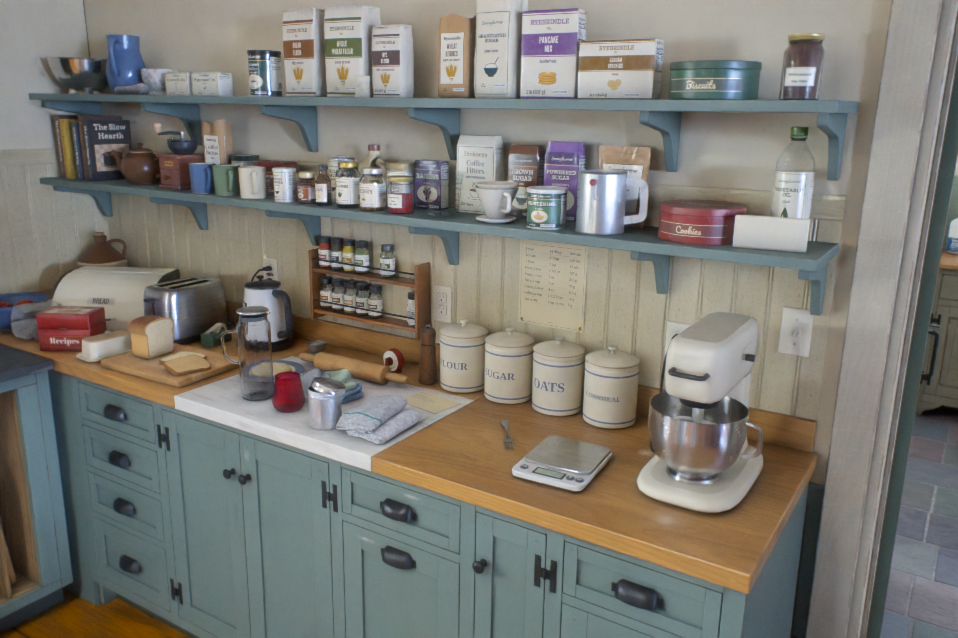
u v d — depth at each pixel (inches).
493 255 91.51
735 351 64.09
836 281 72.30
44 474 102.95
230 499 88.81
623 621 63.90
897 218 67.97
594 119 81.66
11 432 101.40
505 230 78.03
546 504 65.17
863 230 69.55
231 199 98.49
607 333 85.79
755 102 63.19
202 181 102.32
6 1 113.31
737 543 59.82
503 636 71.46
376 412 78.26
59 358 100.53
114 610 109.23
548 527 64.31
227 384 92.01
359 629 81.44
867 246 69.63
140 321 97.44
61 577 107.17
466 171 87.69
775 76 71.60
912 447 166.28
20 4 114.91
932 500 143.92
